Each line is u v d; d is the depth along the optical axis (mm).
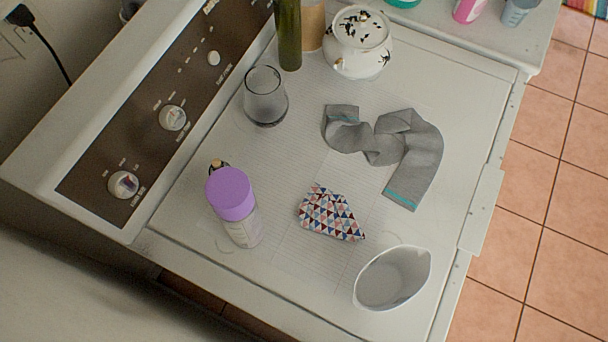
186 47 699
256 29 833
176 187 727
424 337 632
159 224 699
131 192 643
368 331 634
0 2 314
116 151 630
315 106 802
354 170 746
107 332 329
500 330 1490
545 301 1535
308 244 688
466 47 892
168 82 683
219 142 766
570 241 1632
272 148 762
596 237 1641
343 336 636
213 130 777
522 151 1797
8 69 643
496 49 877
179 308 979
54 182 563
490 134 783
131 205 671
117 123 621
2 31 603
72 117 596
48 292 359
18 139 716
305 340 633
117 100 615
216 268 676
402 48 867
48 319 274
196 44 715
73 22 719
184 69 704
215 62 752
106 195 631
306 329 639
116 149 629
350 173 744
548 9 928
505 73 851
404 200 721
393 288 658
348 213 698
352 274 669
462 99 816
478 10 866
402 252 623
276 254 680
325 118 791
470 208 718
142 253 684
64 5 688
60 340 243
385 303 647
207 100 762
